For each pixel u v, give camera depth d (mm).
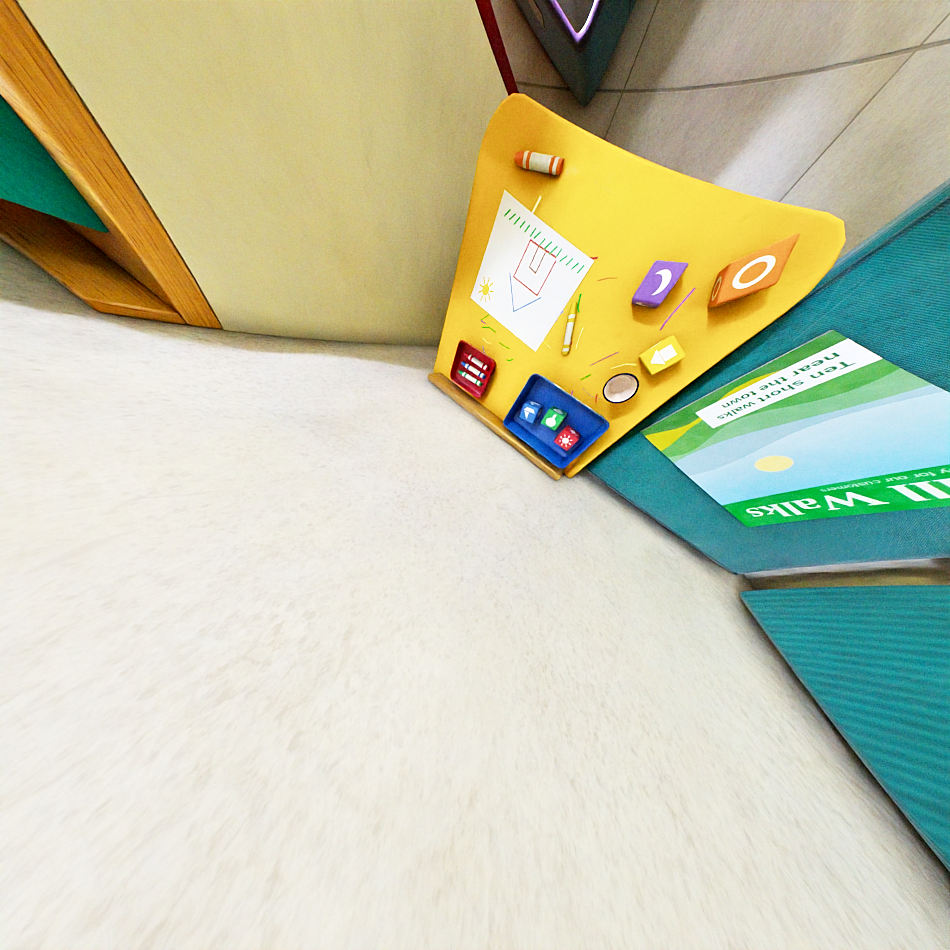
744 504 428
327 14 334
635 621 338
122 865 136
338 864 149
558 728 220
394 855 156
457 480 381
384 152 418
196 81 297
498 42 476
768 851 244
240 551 211
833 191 517
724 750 279
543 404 492
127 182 298
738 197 282
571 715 231
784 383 346
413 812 165
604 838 197
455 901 158
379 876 152
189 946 133
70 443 228
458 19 421
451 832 167
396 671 197
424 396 529
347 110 371
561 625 284
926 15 463
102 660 162
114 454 231
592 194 331
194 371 322
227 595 191
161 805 144
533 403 485
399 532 277
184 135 304
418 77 411
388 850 156
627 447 488
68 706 153
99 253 382
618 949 177
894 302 299
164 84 289
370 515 277
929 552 371
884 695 330
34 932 129
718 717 300
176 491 225
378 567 242
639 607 359
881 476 351
